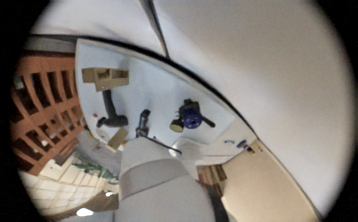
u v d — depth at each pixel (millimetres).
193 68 140
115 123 150
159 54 141
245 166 2656
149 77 156
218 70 81
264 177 1377
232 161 3618
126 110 195
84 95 118
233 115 267
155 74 155
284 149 72
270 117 64
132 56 115
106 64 102
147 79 158
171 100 201
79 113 366
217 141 363
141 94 177
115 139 176
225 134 337
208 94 203
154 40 68
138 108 199
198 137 312
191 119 136
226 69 65
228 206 1698
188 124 142
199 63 95
